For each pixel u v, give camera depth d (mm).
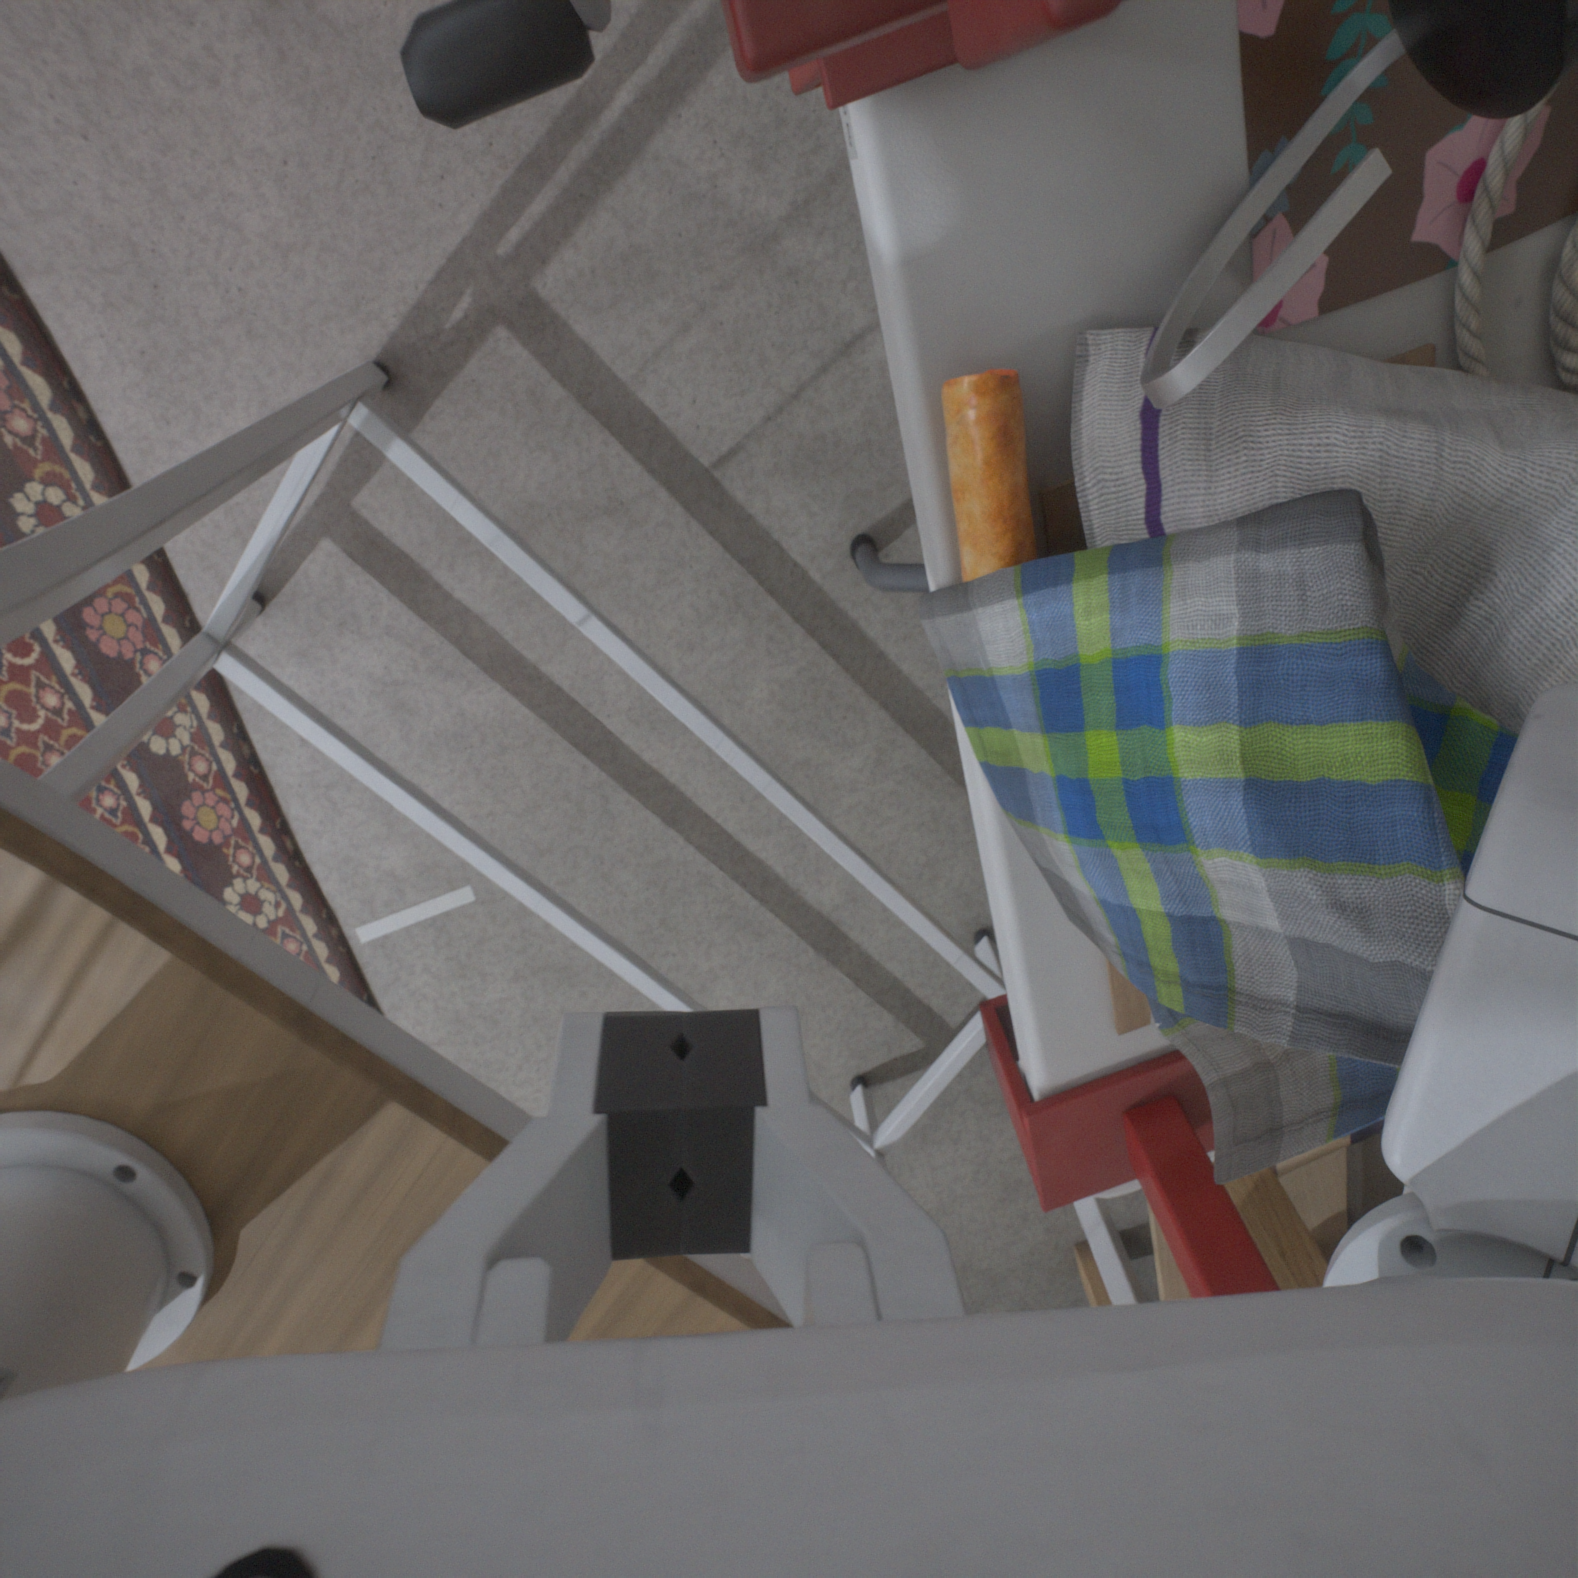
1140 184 368
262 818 1217
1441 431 323
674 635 1200
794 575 1190
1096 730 362
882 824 1327
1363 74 356
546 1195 97
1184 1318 80
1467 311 391
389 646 1166
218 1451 66
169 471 623
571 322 1063
